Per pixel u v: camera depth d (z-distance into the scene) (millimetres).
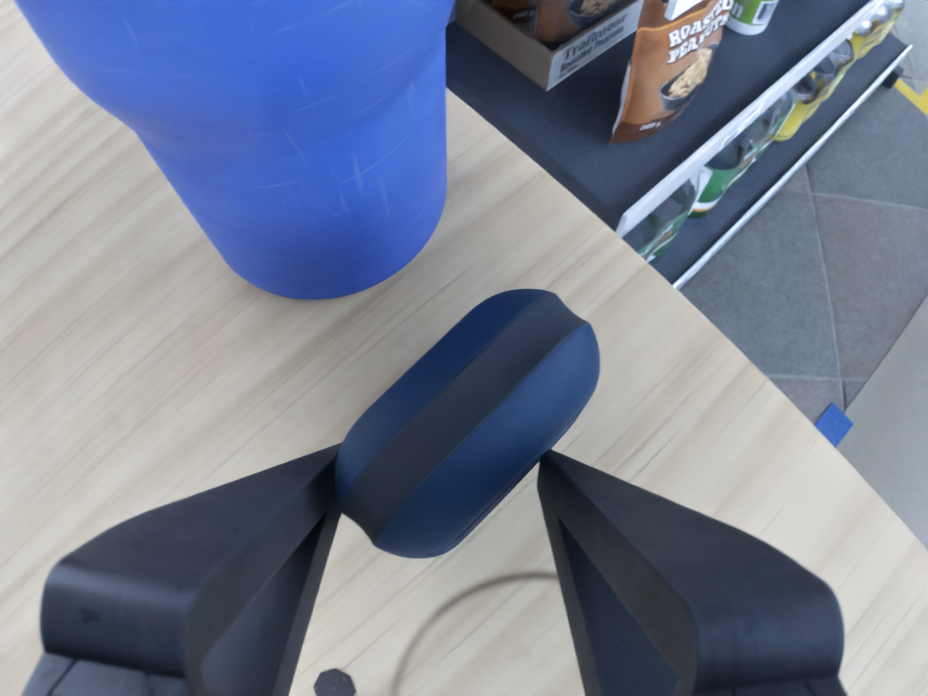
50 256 179
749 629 68
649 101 494
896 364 965
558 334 118
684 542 89
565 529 126
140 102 89
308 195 126
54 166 189
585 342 120
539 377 114
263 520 93
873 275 1019
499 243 179
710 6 436
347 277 163
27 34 211
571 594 118
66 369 168
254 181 119
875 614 147
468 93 568
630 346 170
